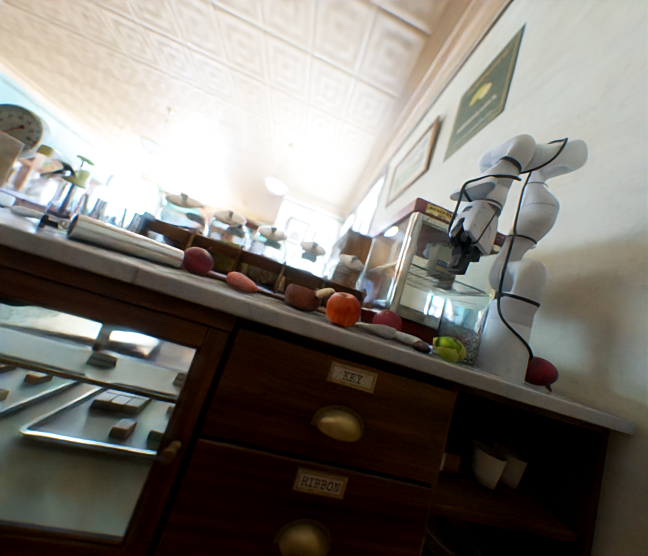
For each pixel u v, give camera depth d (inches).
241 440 12.08
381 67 89.40
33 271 10.94
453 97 70.57
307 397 12.87
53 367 23.49
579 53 32.58
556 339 23.71
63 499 13.25
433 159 69.37
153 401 24.04
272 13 83.72
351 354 14.36
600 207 23.89
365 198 154.05
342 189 189.29
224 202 332.24
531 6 47.46
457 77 72.87
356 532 12.86
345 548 12.69
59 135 217.13
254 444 12.22
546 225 21.64
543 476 20.09
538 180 24.17
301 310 18.71
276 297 25.17
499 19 58.93
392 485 13.43
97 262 10.98
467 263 16.97
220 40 99.77
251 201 291.07
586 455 18.06
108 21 108.13
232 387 12.18
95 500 13.72
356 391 13.42
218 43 101.24
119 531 12.64
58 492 13.51
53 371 13.75
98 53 129.78
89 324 47.32
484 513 15.89
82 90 170.74
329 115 119.85
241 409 12.19
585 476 17.75
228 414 12.05
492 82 51.77
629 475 16.62
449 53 77.17
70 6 107.22
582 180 26.48
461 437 28.30
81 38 123.35
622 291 20.19
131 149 250.65
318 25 82.59
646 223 20.18
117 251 15.67
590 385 20.14
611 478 17.35
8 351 24.61
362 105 108.27
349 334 13.08
